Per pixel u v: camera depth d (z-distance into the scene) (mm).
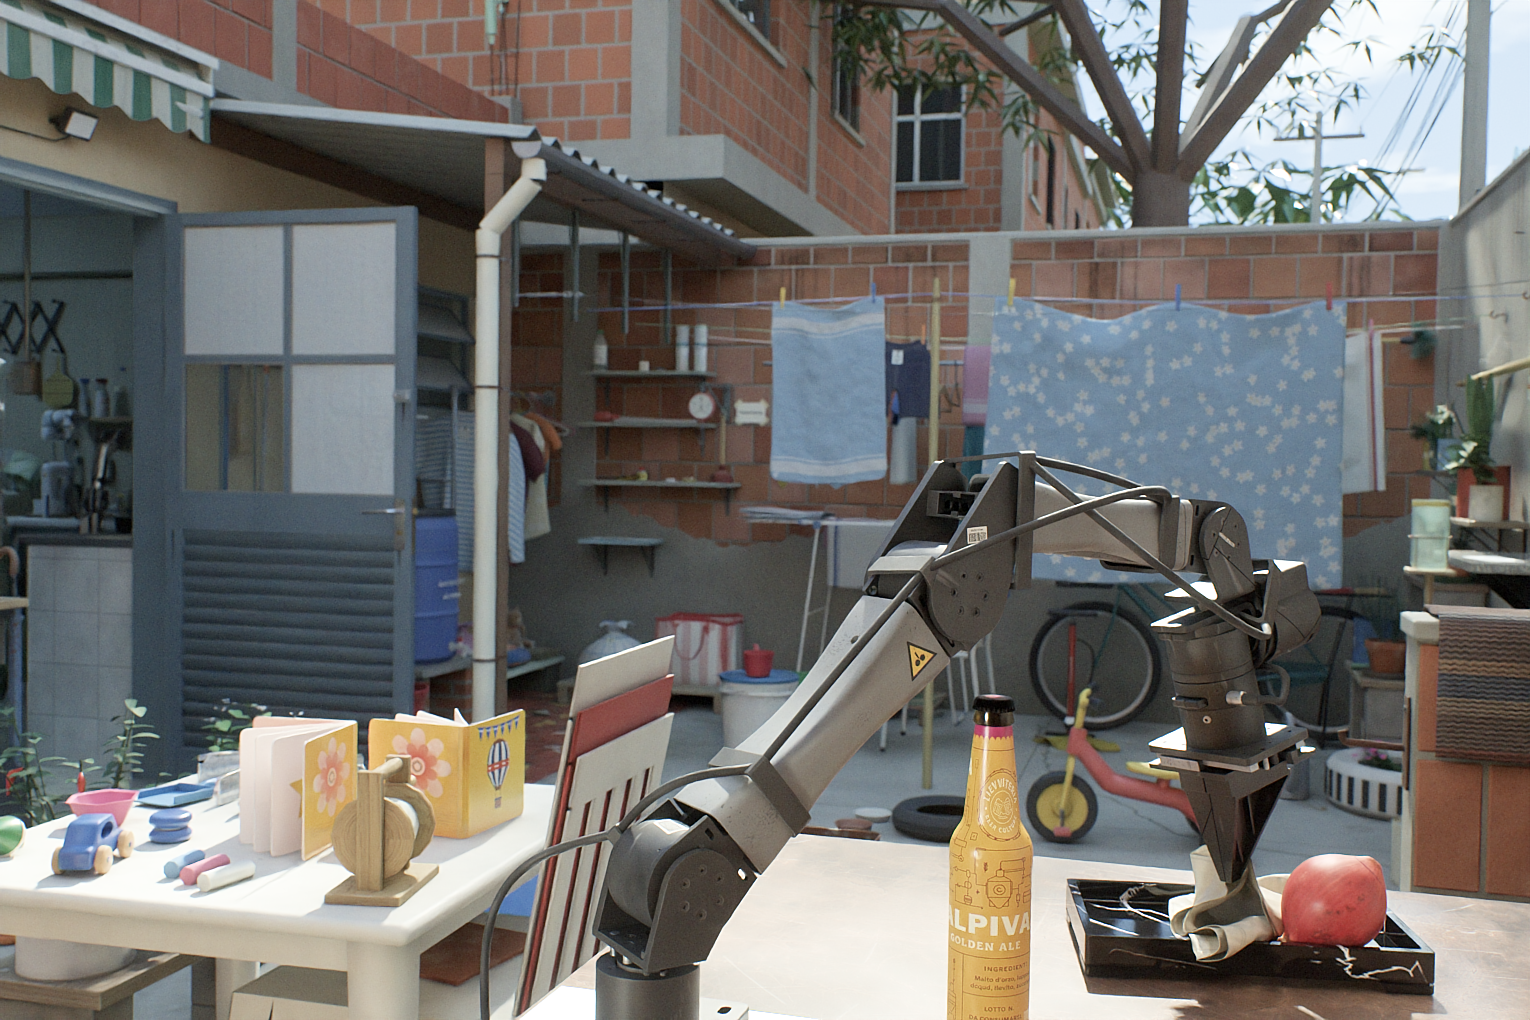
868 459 5478
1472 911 1271
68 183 4845
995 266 7078
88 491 5814
